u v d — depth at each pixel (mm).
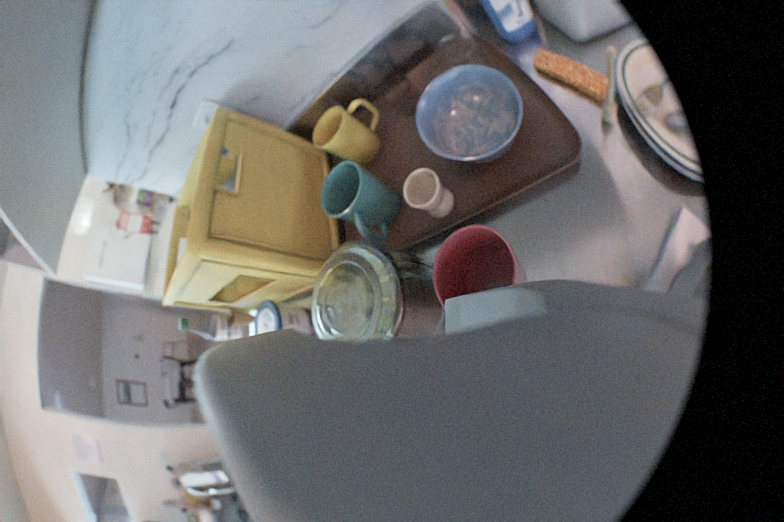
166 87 362
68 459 663
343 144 373
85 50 196
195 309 4017
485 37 207
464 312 77
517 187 204
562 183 156
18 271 858
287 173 439
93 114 348
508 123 197
